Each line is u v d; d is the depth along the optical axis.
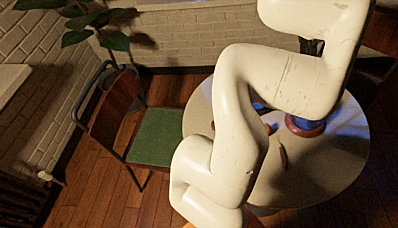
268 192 0.769
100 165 1.760
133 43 2.008
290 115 0.910
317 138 0.862
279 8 0.314
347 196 1.427
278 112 0.951
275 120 0.930
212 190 0.378
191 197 0.456
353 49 0.284
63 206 1.613
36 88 1.565
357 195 1.425
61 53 1.768
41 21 1.609
